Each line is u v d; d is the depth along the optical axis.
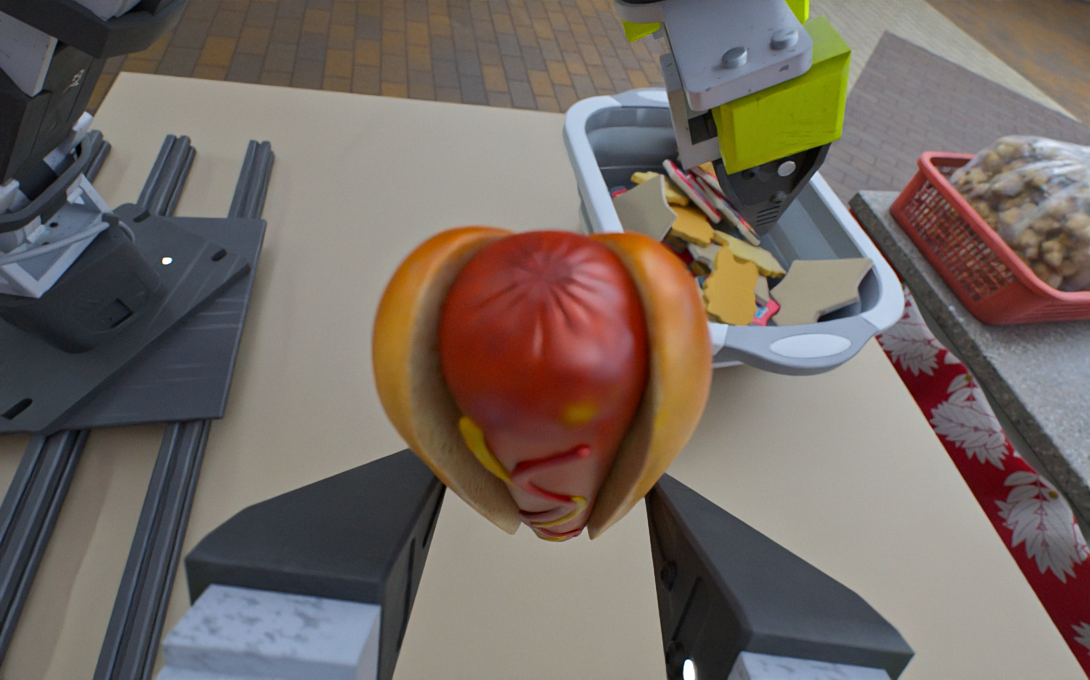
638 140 0.511
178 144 0.459
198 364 0.338
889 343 0.696
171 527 0.286
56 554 0.283
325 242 0.455
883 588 0.378
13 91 0.170
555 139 0.629
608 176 0.529
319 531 0.067
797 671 0.063
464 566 0.325
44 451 0.297
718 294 0.408
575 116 0.444
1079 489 0.504
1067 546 0.510
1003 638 0.376
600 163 0.512
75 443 0.310
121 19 0.154
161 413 0.315
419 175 0.535
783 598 0.071
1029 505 0.552
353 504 0.076
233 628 0.054
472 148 0.582
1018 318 0.599
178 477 0.301
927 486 0.442
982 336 0.599
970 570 0.403
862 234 0.434
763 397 0.460
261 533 0.064
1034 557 0.541
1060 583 0.519
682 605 0.085
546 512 0.090
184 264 0.370
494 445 0.053
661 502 0.105
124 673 0.246
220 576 0.059
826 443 0.445
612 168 0.524
